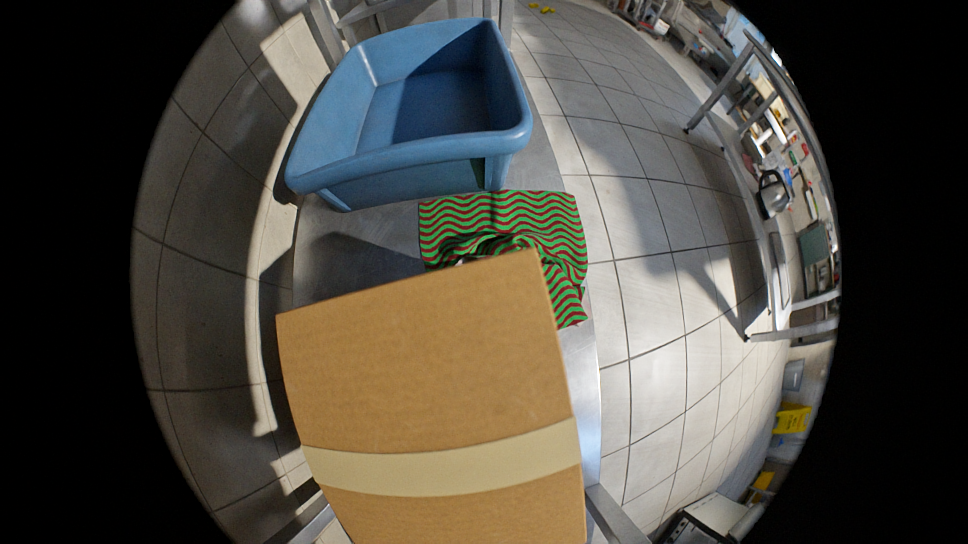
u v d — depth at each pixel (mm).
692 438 474
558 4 1244
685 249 636
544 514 117
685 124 813
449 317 152
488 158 276
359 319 151
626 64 921
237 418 152
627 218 651
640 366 553
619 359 559
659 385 536
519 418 138
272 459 190
